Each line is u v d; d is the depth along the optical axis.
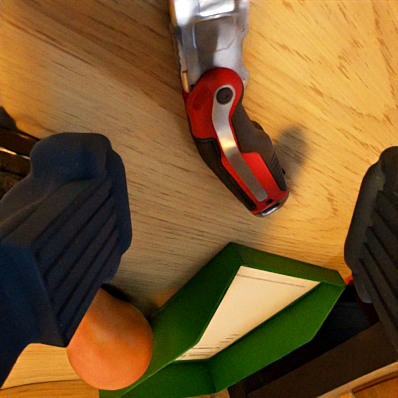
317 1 0.126
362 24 0.139
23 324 0.051
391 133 0.202
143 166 0.164
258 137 0.147
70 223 0.055
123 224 0.079
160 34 0.120
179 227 0.211
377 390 0.446
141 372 0.220
